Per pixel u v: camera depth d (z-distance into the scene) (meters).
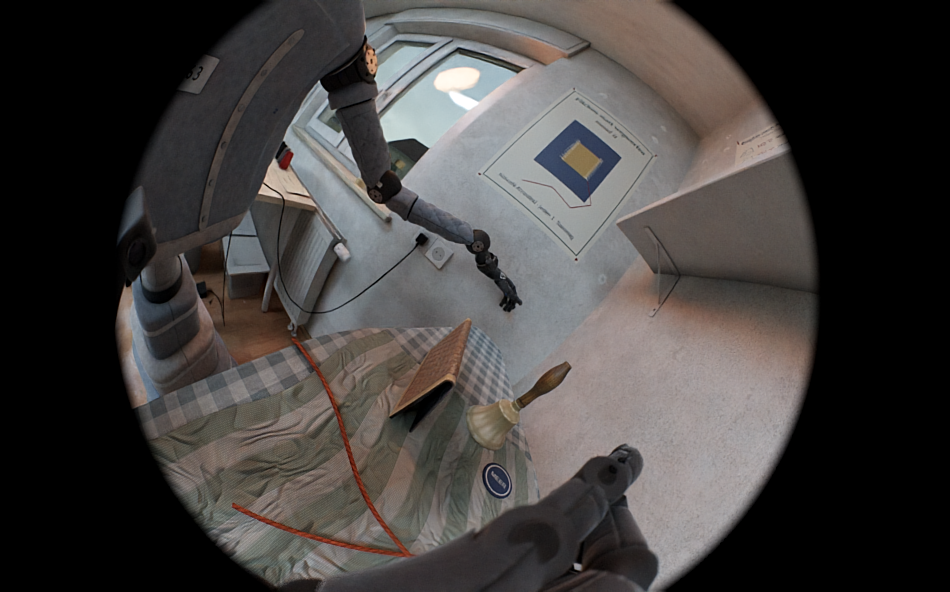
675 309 0.293
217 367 0.234
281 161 0.644
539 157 0.646
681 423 0.137
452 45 0.699
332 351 0.196
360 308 0.885
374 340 0.263
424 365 0.273
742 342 0.095
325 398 0.147
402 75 0.806
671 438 0.136
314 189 0.893
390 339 0.290
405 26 0.650
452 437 0.221
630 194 0.580
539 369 0.699
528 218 0.688
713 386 0.119
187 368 0.114
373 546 0.059
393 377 0.238
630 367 0.326
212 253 0.613
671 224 0.258
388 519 0.089
